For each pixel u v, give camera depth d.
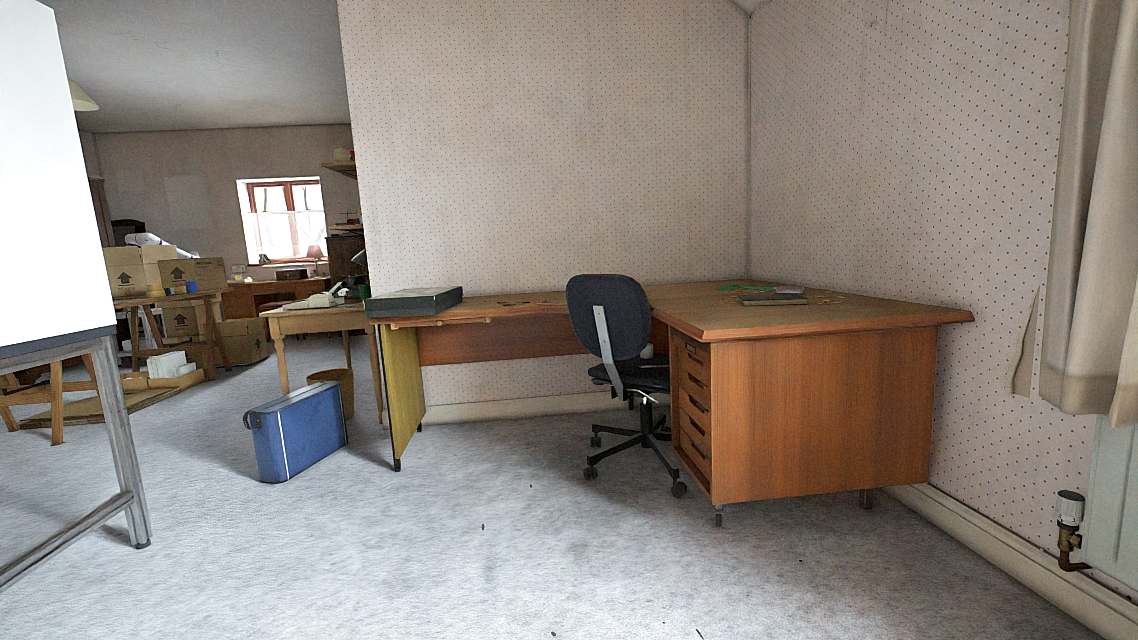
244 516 1.868
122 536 1.778
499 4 2.440
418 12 2.412
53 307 1.403
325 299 2.665
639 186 2.640
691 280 2.745
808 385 1.415
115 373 1.621
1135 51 0.886
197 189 5.958
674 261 2.720
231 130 5.895
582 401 2.783
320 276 5.834
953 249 1.452
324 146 6.018
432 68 2.456
